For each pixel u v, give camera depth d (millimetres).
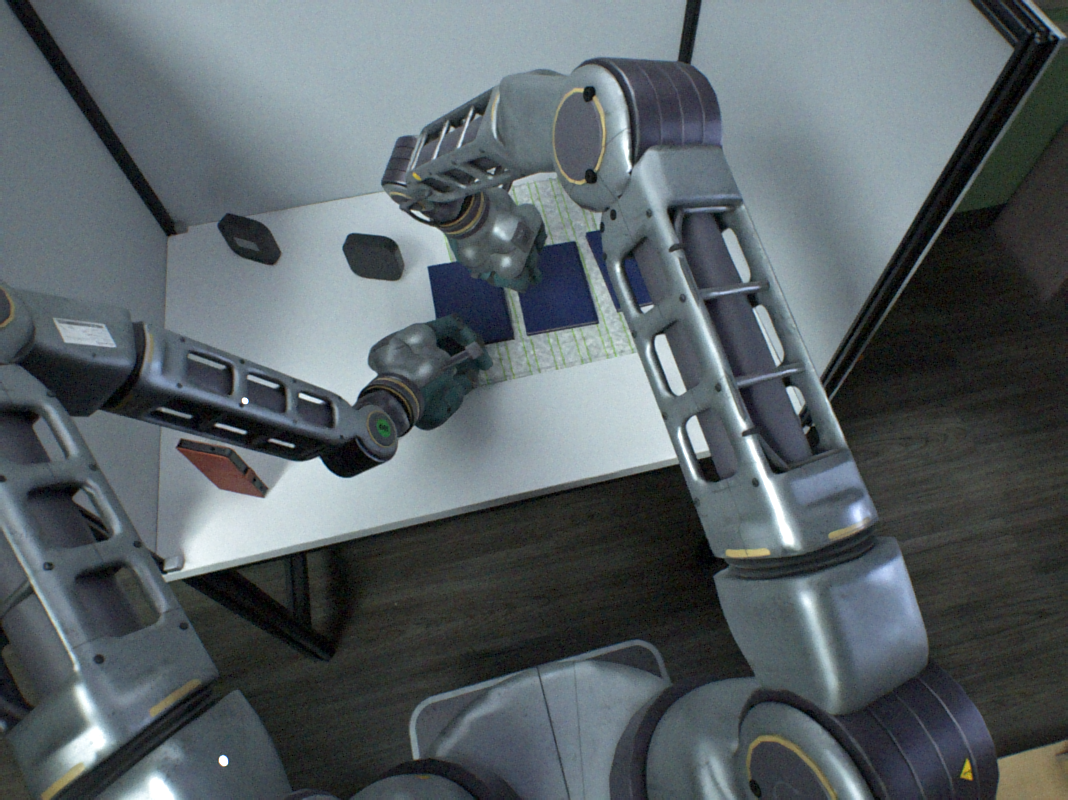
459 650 1790
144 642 460
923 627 482
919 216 786
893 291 882
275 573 1893
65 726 421
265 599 1382
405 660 1780
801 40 978
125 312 661
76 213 1079
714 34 1241
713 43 1252
